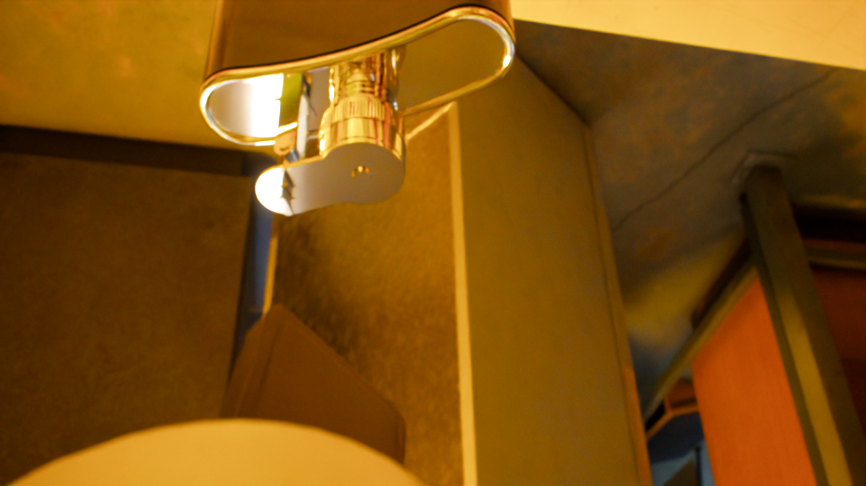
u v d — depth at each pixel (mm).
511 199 1297
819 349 1576
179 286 1510
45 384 1363
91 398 1366
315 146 1549
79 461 56
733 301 1945
